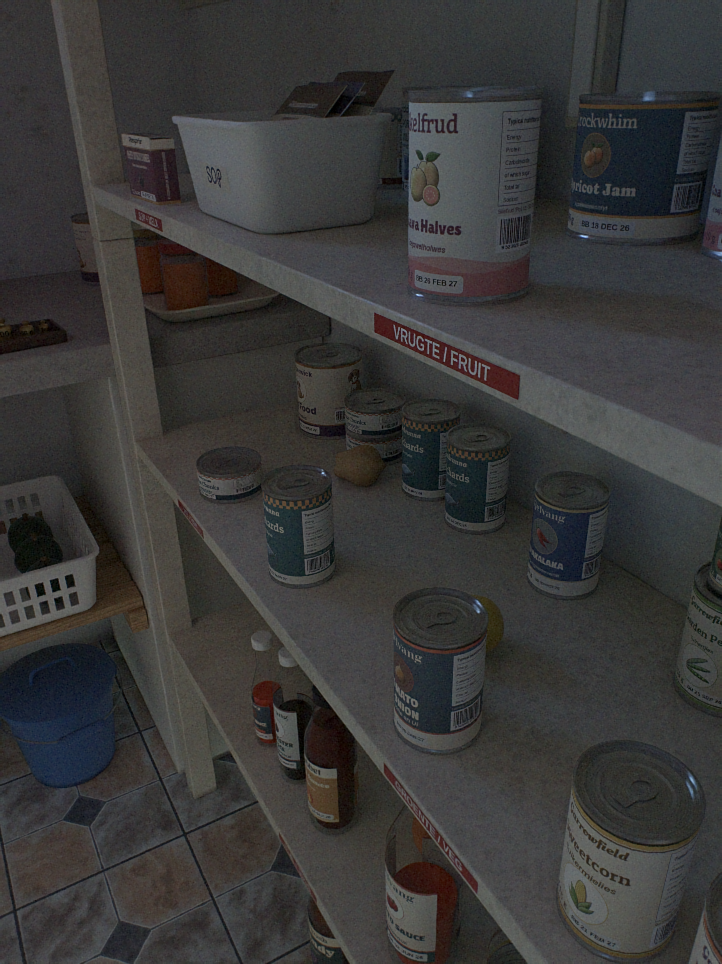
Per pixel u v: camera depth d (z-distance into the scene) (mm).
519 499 986
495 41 825
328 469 1083
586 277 505
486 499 900
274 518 803
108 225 1044
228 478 987
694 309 433
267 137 620
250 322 1245
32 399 1667
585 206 599
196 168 741
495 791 594
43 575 1294
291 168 641
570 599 802
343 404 1148
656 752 484
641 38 674
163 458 1129
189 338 1207
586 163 589
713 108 558
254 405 1341
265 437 1184
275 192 646
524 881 527
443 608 621
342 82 713
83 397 1453
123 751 1651
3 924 1319
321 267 552
